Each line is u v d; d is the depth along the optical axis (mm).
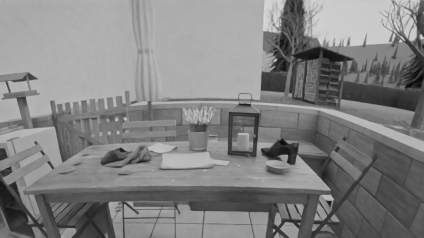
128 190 974
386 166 1298
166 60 6535
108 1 4557
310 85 7376
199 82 6907
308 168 1163
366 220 1553
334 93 6816
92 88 4467
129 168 1139
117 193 1026
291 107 2265
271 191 964
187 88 7012
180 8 5705
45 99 3098
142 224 2139
